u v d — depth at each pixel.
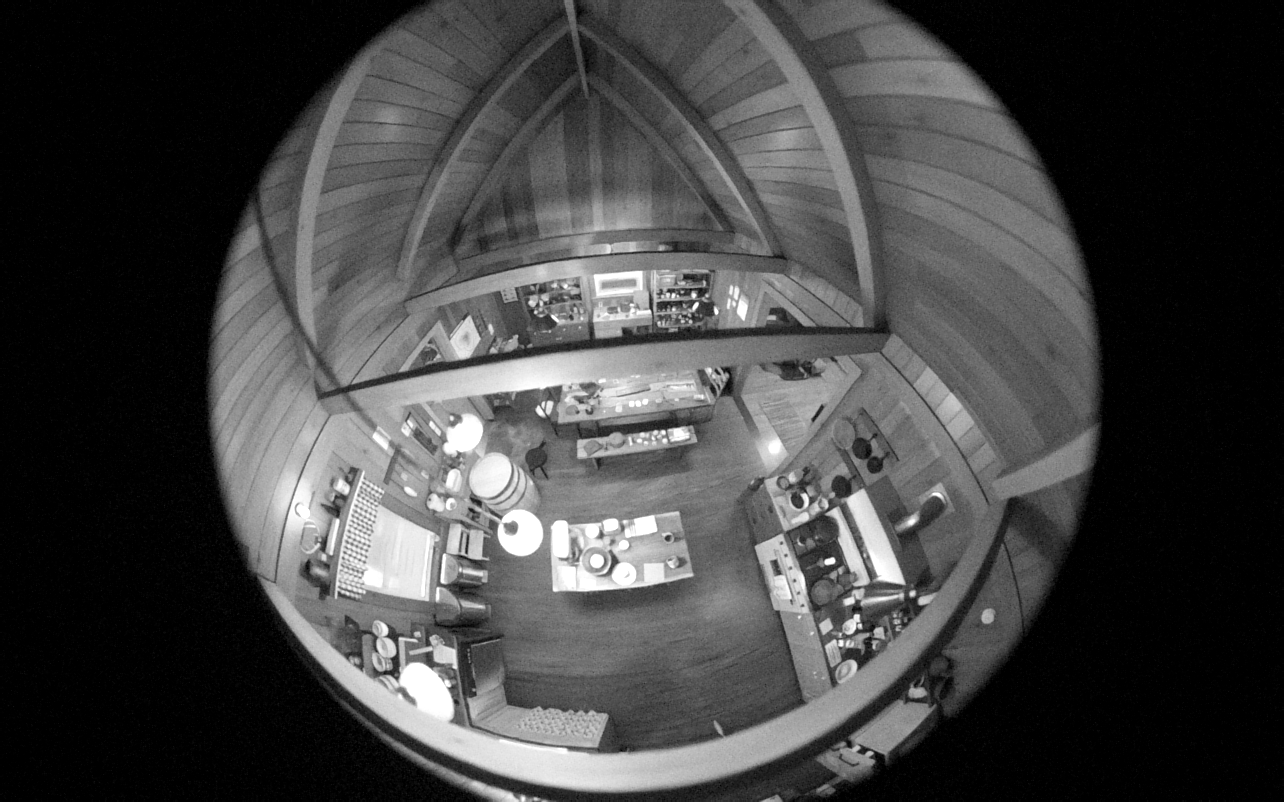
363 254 0.899
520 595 2.024
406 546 1.348
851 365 1.763
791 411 4.207
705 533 2.760
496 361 0.973
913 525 0.903
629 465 3.471
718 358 1.197
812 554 1.736
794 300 2.442
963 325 0.565
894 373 1.311
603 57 1.007
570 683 1.296
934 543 0.785
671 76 0.945
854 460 1.774
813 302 2.120
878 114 0.292
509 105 1.186
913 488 1.103
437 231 1.975
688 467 3.459
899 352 1.260
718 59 0.559
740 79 0.641
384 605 0.701
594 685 1.319
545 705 0.997
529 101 1.371
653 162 3.126
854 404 1.780
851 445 1.756
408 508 1.562
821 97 0.381
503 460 2.442
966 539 0.529
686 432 3.308
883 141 0.386
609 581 1.655
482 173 1.969
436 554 1.717
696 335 1.116
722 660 1.565
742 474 3.357
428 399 1.010
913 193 0.453
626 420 4.060
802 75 0.333
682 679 1.417
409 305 1.827
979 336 0.475
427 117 0.536
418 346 2.104
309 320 0.497
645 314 4.794
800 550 1.813
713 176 2.277
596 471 3.380
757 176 1.544
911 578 0.754
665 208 3.776
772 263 2.400
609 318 4.715
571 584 1.591
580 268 2.144
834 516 1.888
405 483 1.640
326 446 0.737
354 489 0.884
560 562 1.736
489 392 1.076
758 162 1.349
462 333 3.145
